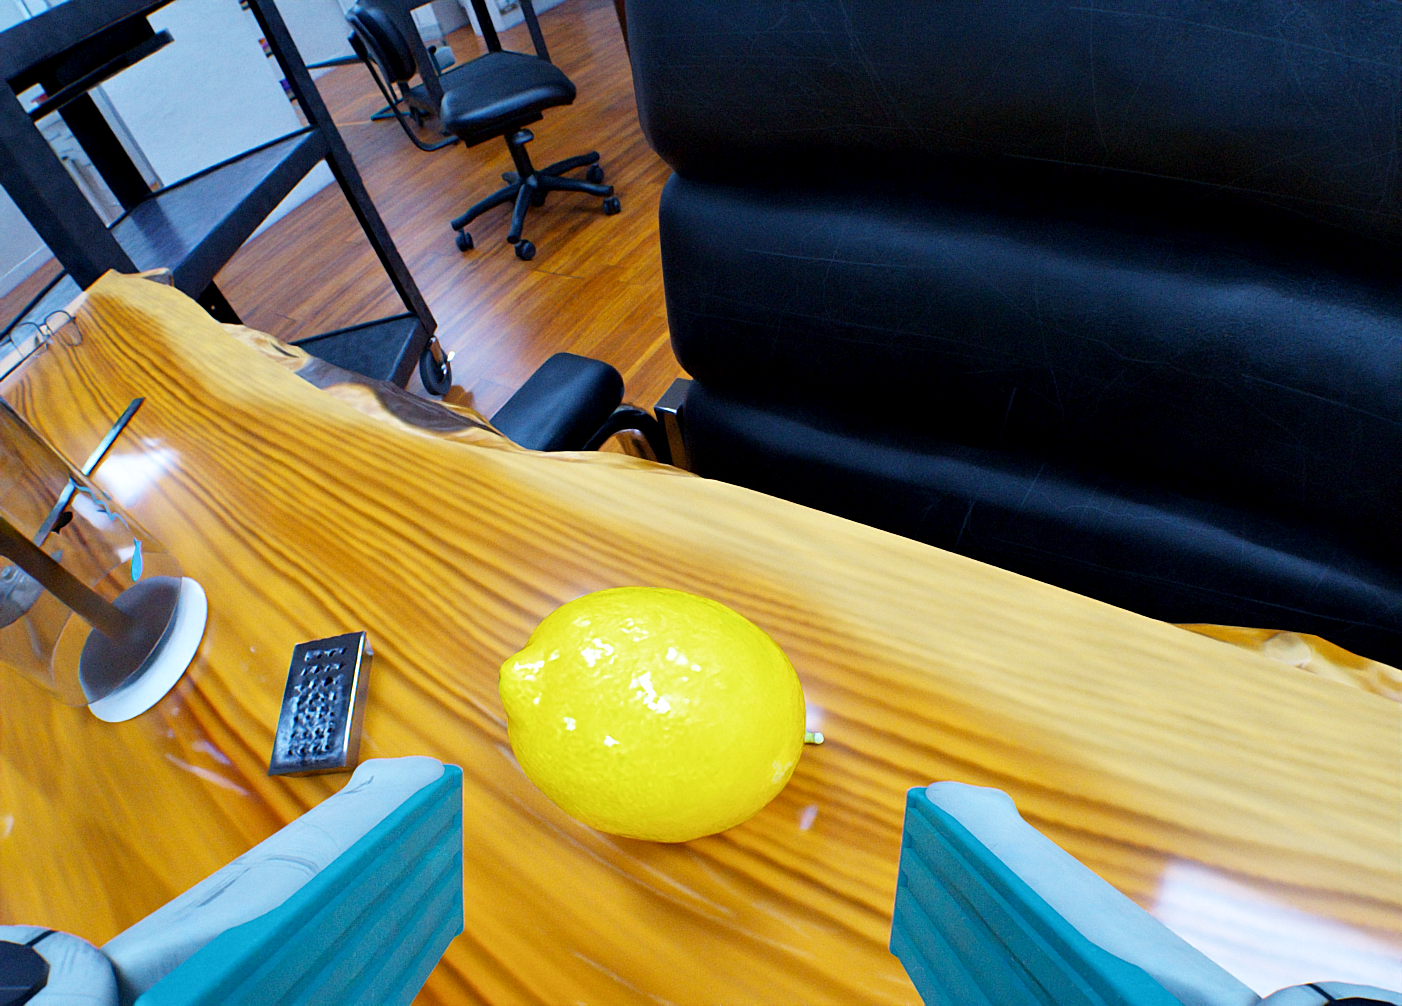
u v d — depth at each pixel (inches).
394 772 3.13
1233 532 11.50
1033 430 12.58
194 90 95.99
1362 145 6.62
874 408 14.29
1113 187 9.15
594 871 7.07
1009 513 13.54
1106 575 12.81
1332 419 9.12
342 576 10.70
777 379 15.27
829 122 10.89
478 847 7.48
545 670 5.72
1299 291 8.77
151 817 8.45
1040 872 2.35
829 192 12.53
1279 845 5.51
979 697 7.39
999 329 11.68
